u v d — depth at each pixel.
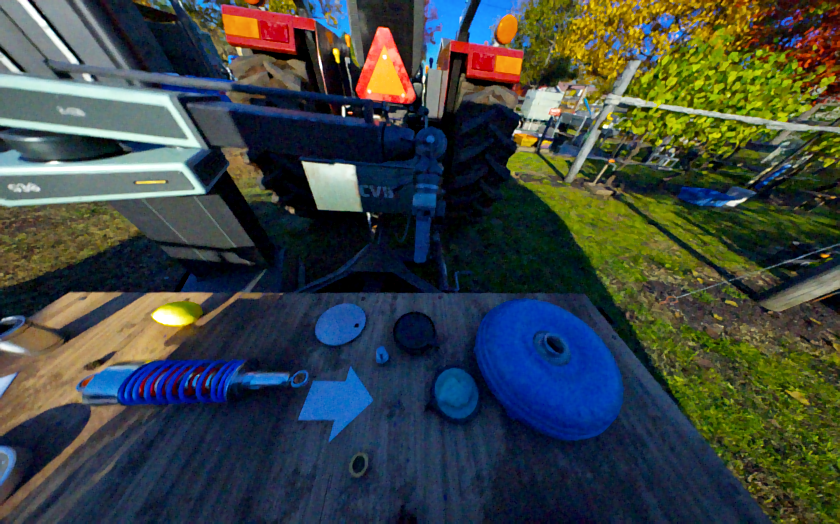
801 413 0.988
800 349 1.259
